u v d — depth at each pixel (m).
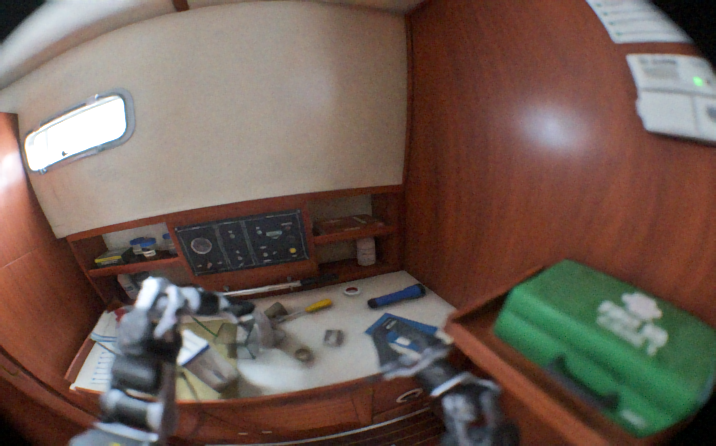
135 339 0.167
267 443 0.518
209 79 0.354
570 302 0.166
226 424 0.344
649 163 0.113
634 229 0.156
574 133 0.205
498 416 0.139
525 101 0.254
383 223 0.769
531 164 0.300
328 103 0.485
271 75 0.397
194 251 0.563
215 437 0.401
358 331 0.530
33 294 0.217
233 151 0.487
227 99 0.402
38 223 0.289
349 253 0.945
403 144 0.616
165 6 0.135
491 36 0.217
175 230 0.533
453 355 0.412
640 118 0.097
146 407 0.108
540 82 0.208
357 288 0.717
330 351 0.462
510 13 0.142
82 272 0.468
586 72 0.127
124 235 0.618
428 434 0.595
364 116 0.533
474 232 0.477
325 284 0.757
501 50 0.225
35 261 0.259
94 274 0.470
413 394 0.554
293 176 0.579
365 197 0.870
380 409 0.566
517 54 0.205
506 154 0.342
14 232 0.188
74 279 0.416
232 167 0.510
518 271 0.374
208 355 0.309
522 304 0.201
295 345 0.484
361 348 0.468
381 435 0.628
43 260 0.293
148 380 0.136
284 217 0.623
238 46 0.318
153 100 0.331
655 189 0.115
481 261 0.470
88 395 0.162
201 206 0.538
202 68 0.328
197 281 0.609
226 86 0.380
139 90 0.297
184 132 0.413
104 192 0.402
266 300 0.686
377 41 0.394
